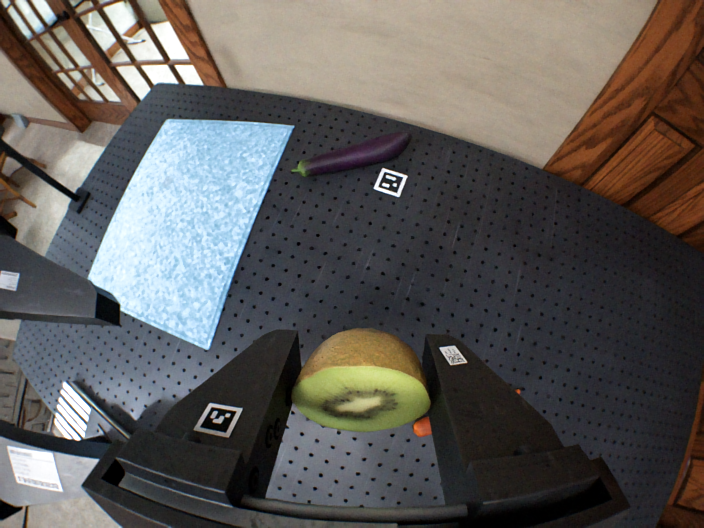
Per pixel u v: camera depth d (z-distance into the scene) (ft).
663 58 0.908
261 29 1.943
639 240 1.537
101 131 5.430
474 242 1.590
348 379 0.344
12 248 0.255
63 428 1.200
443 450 0.286
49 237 4.550
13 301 0.237
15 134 6.342
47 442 0.221
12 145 6.120
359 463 1.253
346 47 1.921
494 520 0.178
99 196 1.862
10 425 0.218
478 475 0.191
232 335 1.485
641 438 1.131
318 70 2.223
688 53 0.932
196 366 1.434
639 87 1.161
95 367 1.433
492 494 0.173
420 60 1.823
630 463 1.089
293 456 1.273
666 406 1.166
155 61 3.094
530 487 0.172
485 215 1.640
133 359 1.450
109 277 1.615
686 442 1.040
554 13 1.125
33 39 2.678
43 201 4.918
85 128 5.535
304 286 1.556
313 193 1.736
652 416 1.164
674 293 1.397
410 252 1.589
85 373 1.419
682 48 0.771
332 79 2.275
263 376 0.336
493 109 1.962
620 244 1.537
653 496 0.960
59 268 0.281
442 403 0.314
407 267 1.563
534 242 1.573
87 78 3.831
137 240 1.690
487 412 0.281
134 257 1.651
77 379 1.404
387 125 1.884
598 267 1.500
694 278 1.411
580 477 0.168
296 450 1.283
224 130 1.940
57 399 1.350
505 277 1.517
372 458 1.259
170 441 0.208
